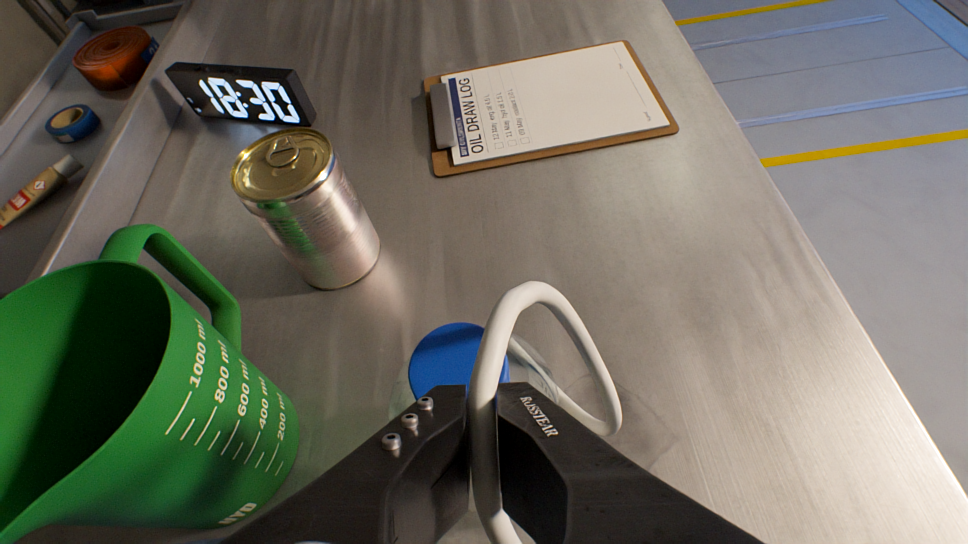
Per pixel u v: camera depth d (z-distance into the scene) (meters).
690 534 0.068
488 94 0.502
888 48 1.793
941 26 1.825
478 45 0.569
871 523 0.256
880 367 0.301
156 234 0.266
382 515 0.077
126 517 0.216
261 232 0.437
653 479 0.082
